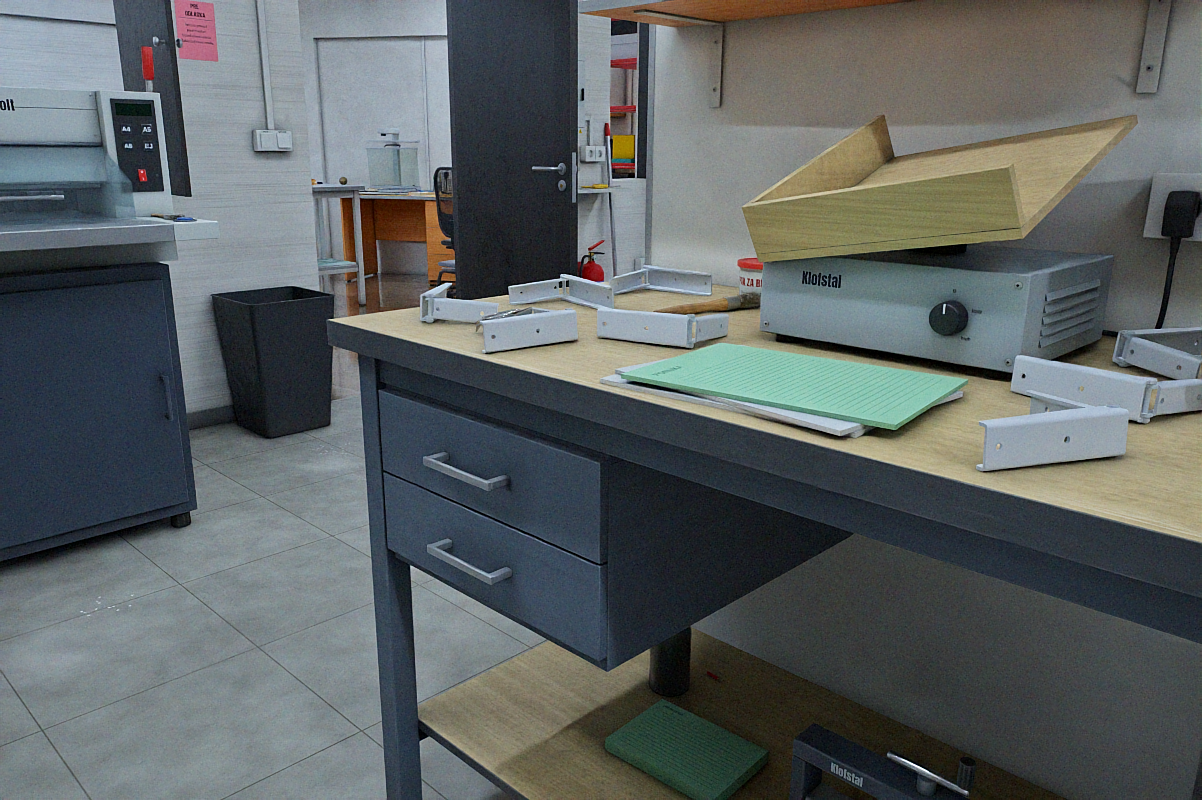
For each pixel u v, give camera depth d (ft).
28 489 8.041
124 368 8.417
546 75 13.091
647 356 3.693
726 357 3.451
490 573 3.871
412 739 5.030
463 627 7.319
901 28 4.590
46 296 7.851
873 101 4.763
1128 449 2.577
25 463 7.984
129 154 8.385
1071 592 2.298
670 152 5.760
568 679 5.437
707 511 3.949
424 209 26.888
